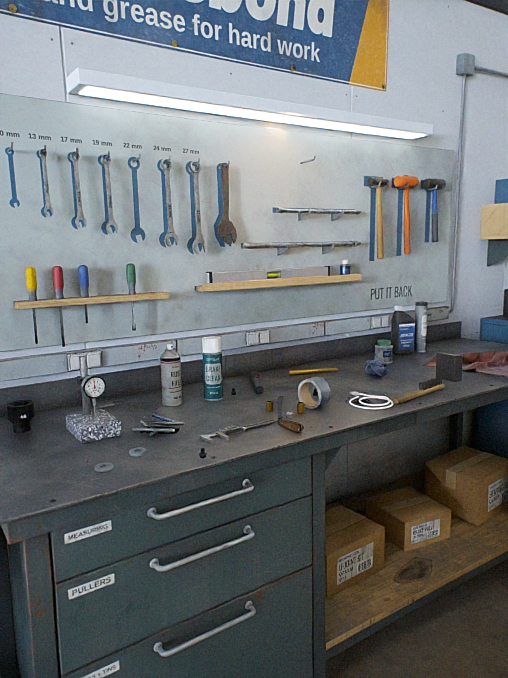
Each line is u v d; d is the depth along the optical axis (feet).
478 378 6.739
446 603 7.114
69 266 5.806
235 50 6.645
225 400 5.978
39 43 5.463
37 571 3.728
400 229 8.534
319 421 5.208
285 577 4.995
